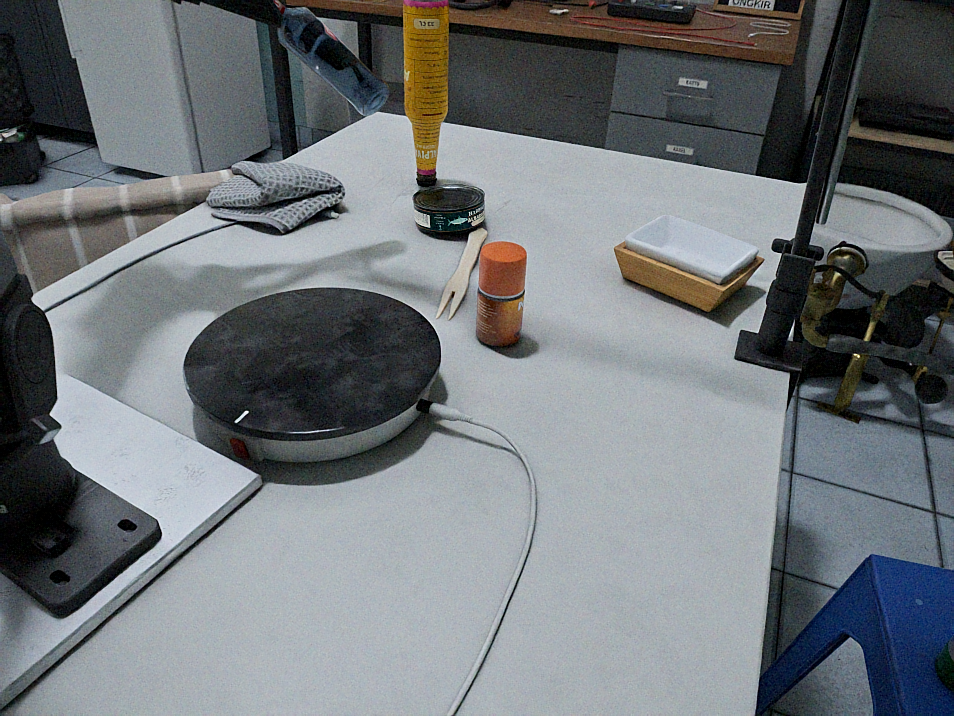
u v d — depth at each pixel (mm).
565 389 597
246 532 461
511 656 396
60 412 534
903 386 1872
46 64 2945
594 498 497
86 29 2548
